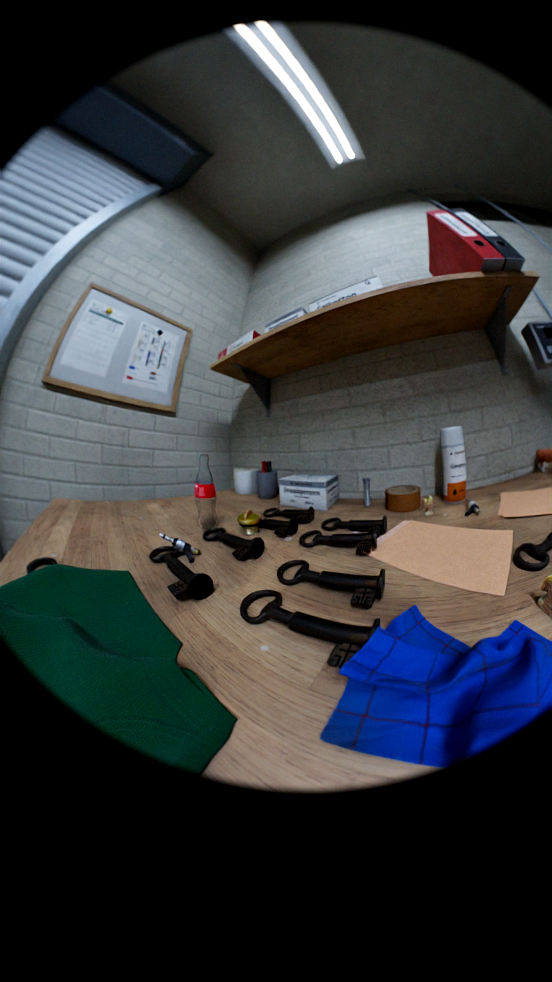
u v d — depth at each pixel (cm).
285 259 102.1
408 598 9.1
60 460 15.4
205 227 72.4
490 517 16.6
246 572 16.3
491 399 34.5
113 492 31.3
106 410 35.2
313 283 80.4
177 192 39.5
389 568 15.4
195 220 62.9
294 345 54.1
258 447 76.2
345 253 74.2
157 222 39.1
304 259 90.5
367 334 48.9
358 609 9.4
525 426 26.0
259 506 47.3
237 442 84.3
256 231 111.9
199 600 8.9
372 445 52.4
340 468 56.1
